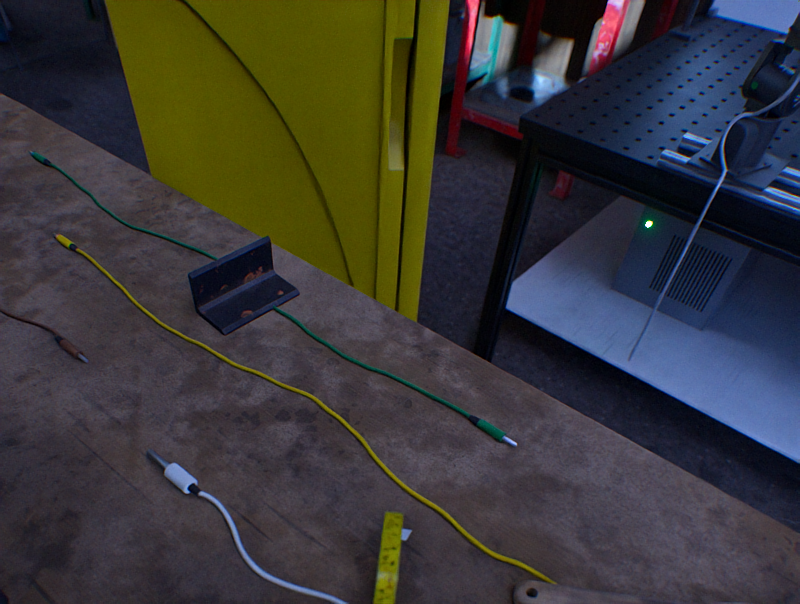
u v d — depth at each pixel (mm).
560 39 2631
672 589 461
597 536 489
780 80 983
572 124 1245
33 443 534
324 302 666
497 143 2744
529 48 2708
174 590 451
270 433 547
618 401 1758
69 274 685
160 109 1134
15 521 484
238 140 1185
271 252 667
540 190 2494
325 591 453
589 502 509
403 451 538
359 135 1171
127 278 683
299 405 570
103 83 3041
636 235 1568
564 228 2320
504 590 457
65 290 667
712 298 1529
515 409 573
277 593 451
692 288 1548
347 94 1112
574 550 480
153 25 1030
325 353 615
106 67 3167
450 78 2663
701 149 1133
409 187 1241
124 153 2600
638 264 1609
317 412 565
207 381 586
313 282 687
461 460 534
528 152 1319
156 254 713
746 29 1633
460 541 483
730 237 1134
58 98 2921
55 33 3449
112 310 648
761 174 1078
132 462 523
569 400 1755
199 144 1187
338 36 1040
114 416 555
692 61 1479
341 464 528
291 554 472
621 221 1926
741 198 1077
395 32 1026
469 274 2122
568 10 2546
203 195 1268
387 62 1060
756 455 1644
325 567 466
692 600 456
